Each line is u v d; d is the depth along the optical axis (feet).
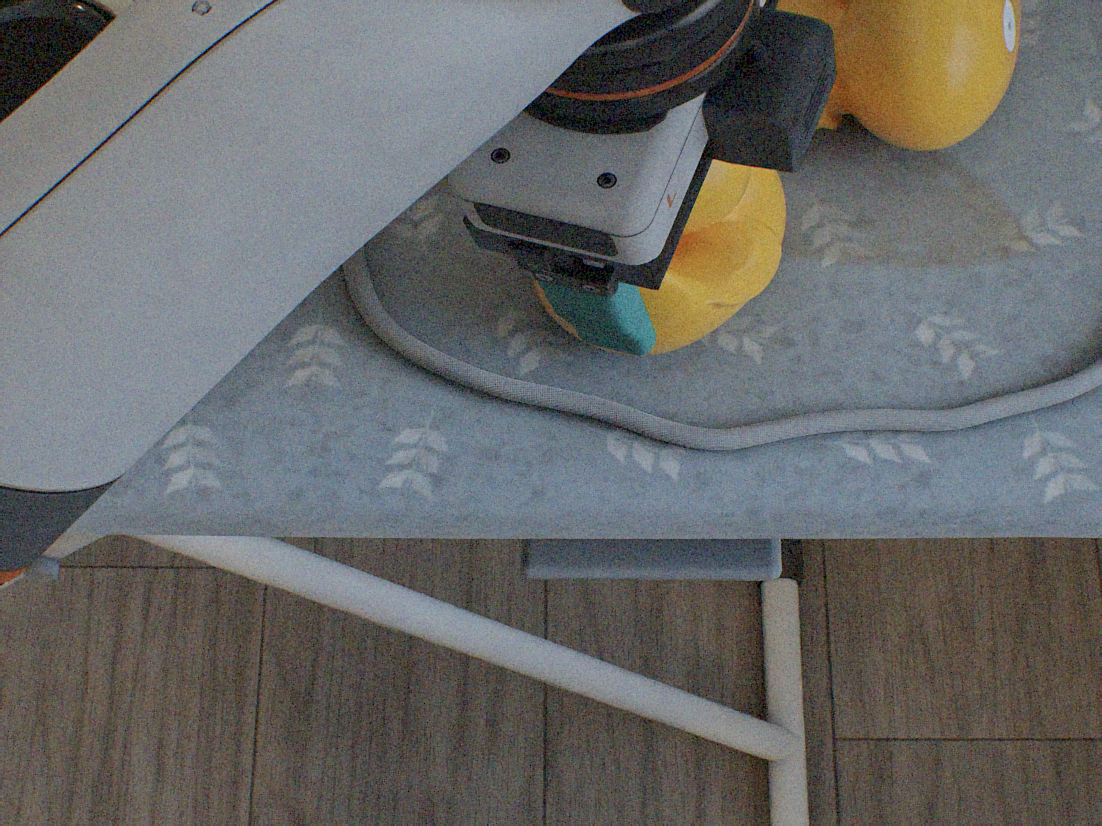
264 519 2.201
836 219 2.336
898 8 2.206
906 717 5.189
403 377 2.242
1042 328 2.274
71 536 3.482
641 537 2.235
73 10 2.194
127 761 5.127
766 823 5.065
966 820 5.070
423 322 2.273
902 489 2.188
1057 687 5.226
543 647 4.442
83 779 5.106
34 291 1.415
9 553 1.515
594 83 1.615
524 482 2.187
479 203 1.722
